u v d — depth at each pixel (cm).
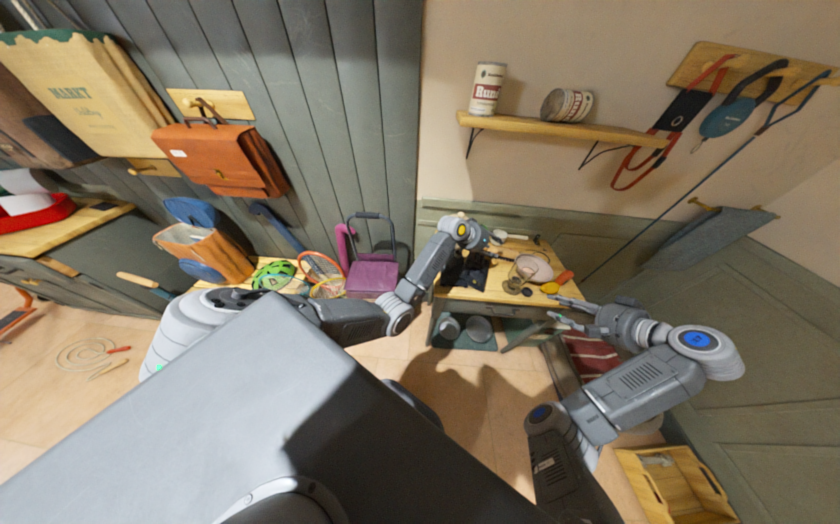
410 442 9.7
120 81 49.1
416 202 84.7
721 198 72.1
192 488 7.9
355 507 8.0
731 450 74.4
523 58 48.9
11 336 108.0
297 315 14.4
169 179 81.9
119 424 9.1
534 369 118.9
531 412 38.5
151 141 58.6
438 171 73.5
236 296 20.1
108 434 8.8
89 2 43.1
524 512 8.2
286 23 45.6
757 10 38.7
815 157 58.3
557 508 19.9
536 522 8.0
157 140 56.0
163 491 7.8
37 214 73.5
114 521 7.0
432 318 88.6
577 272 113.1
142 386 10.4
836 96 47.0
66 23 45.8
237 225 101.1
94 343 110.0
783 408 63.9
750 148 58.7
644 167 66.4
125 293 94.3
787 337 65.3
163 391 10.3
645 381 30.3
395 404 10.8
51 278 75.0
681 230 78.7
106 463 8.1
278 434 9.5
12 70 45.2
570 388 99.7
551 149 64.7
